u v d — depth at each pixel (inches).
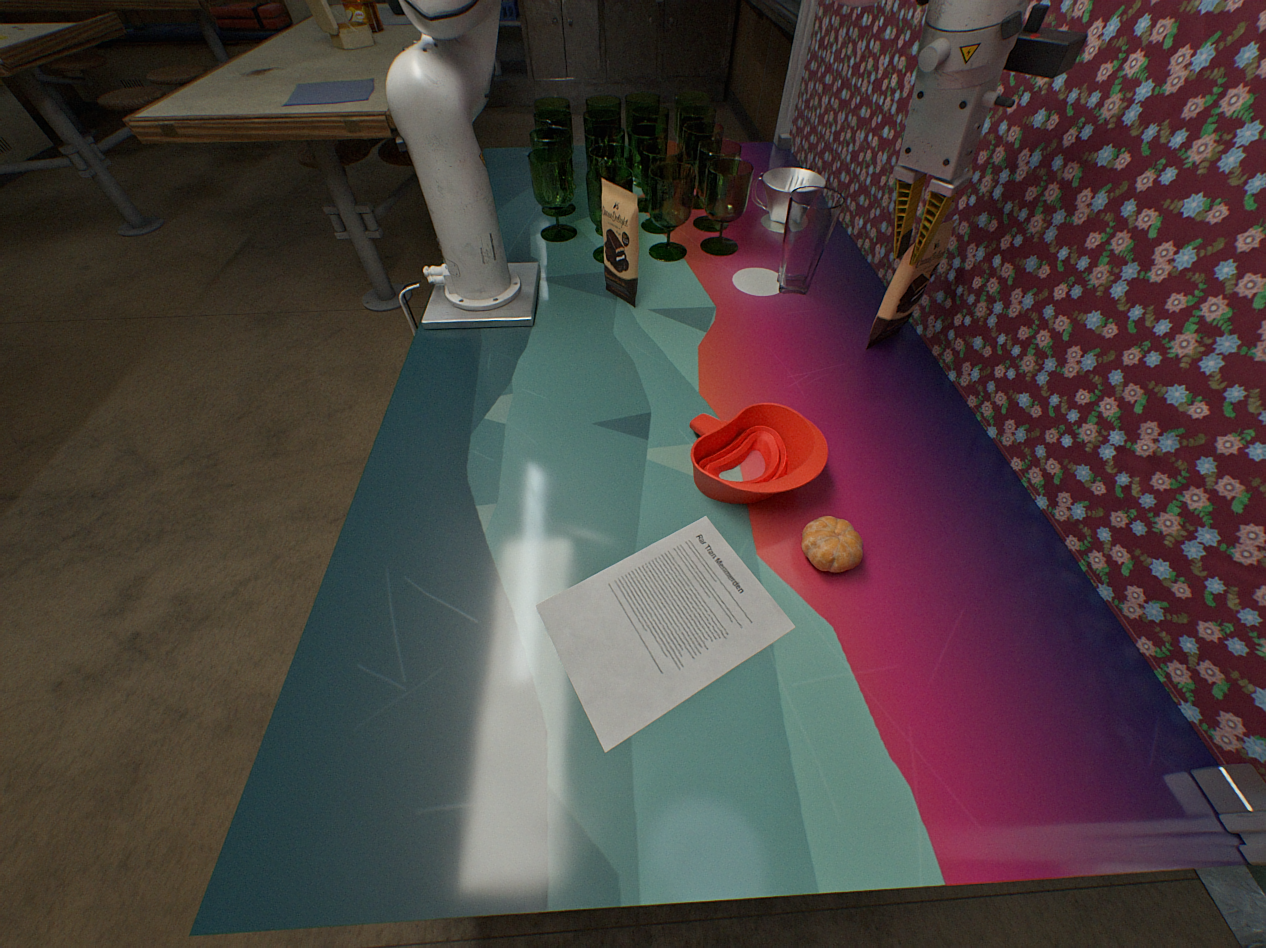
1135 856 14.14
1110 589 18.78
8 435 63.84
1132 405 17.71
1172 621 16.71
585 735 16.15
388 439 24.52
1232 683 15.13
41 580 50.83
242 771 40.04
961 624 18.46
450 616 18.73
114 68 141.03
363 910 13.47
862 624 18.48
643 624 18.48
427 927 34.11
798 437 22.67
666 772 15.49
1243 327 14.52
